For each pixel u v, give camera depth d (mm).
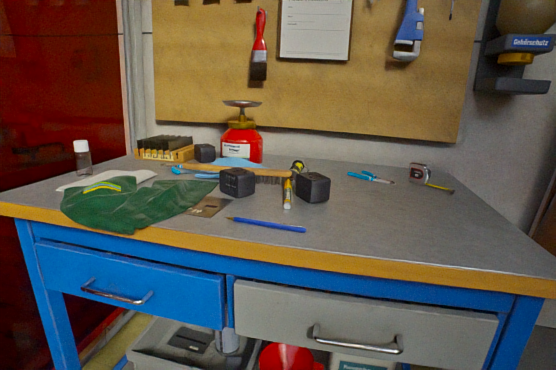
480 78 883
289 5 883
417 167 805
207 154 906
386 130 962
